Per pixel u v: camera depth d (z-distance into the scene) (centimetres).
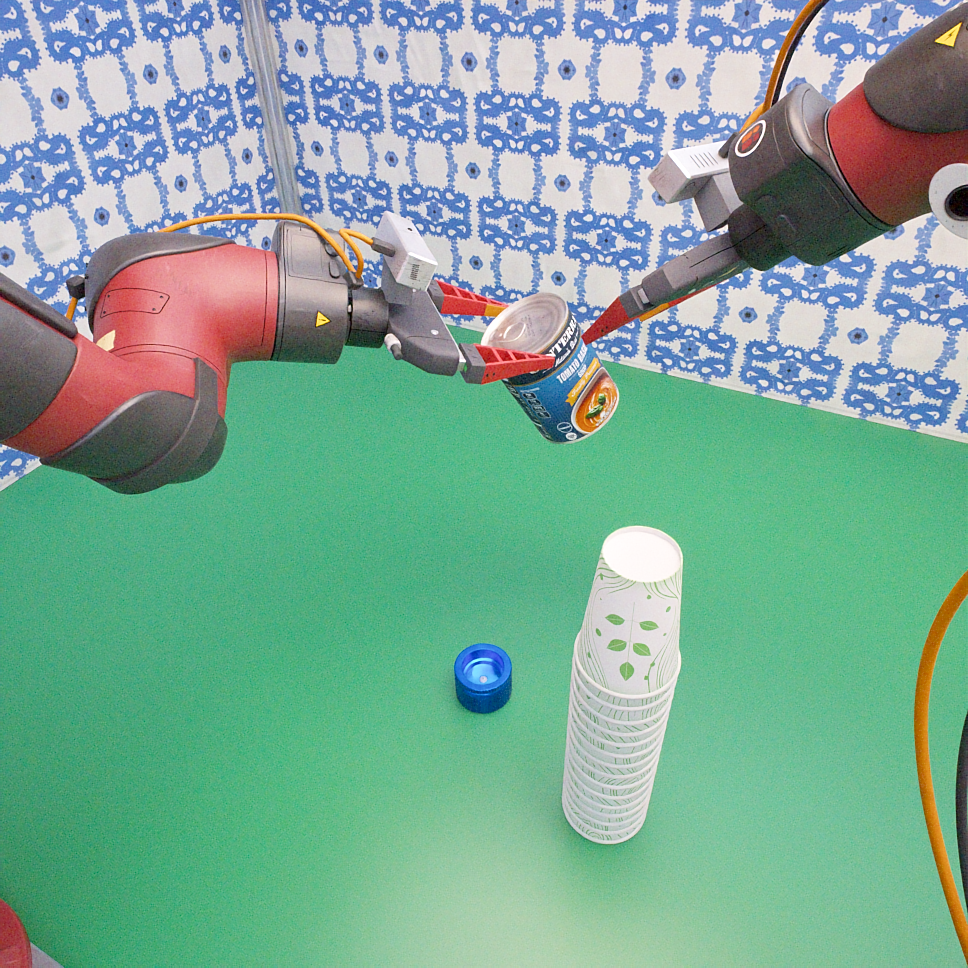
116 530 101.7
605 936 62.0
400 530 100.5
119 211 113.5
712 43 97.6
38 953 60.6
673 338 124.8
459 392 126.4
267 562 96.4
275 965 60.9
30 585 94.2
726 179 52.0
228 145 128.5
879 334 109.2
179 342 47.7
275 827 69.7
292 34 124.6
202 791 72.6
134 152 113.0
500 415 120.8
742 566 94.0
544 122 113.7
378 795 71.9
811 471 108.1
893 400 113.8
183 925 63.4
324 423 120.2
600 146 111.9
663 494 105.0
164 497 106.8
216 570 95.5
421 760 74.6
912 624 86.3
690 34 98.1
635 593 48.2
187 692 81.4
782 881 65.0
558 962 60.6
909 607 88.3
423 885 65.4
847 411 118.2
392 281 58.2
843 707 78.2
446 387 127.7
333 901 64.6
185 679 82.7
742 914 63.1
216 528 101.6
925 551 95.3
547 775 73.1
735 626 86.7
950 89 37.2
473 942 61.9
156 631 88.0
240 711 79.4
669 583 48.2
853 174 42.4
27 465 111.5
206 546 98.9
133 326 47.4
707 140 104.6
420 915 63.6
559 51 106.8
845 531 98.4
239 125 129.5
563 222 121.8
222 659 84.7
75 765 75.0
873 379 113.4
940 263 100.2
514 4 105.9
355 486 107.8
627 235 118.1
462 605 90.1
